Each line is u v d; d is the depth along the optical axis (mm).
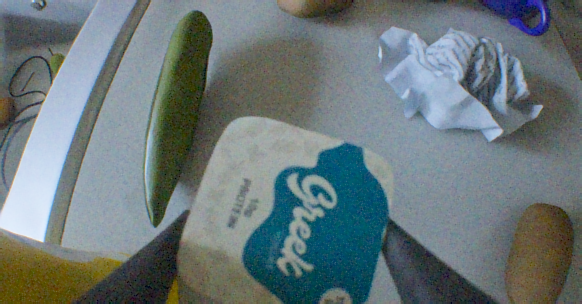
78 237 186
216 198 97
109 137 219
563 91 261
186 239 92
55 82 241
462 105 197
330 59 255
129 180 205
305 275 89
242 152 102
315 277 89
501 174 217
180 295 176
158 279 74
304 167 101
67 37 434
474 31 285
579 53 298
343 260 91
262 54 255
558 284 138
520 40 288
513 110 212
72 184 203
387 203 98
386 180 101
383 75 250
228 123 227
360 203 98
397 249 87
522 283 152
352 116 233
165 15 275
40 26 402
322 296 87
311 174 101
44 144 214
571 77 273
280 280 89
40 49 449
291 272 90
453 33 206
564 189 212
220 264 90
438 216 202
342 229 95
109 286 64
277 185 99
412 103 230
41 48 448
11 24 383
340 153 103
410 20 283
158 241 87
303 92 240
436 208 204
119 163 210
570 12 345
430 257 79
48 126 221
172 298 155
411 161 219
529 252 157
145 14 276
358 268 91
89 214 193
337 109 235
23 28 400
